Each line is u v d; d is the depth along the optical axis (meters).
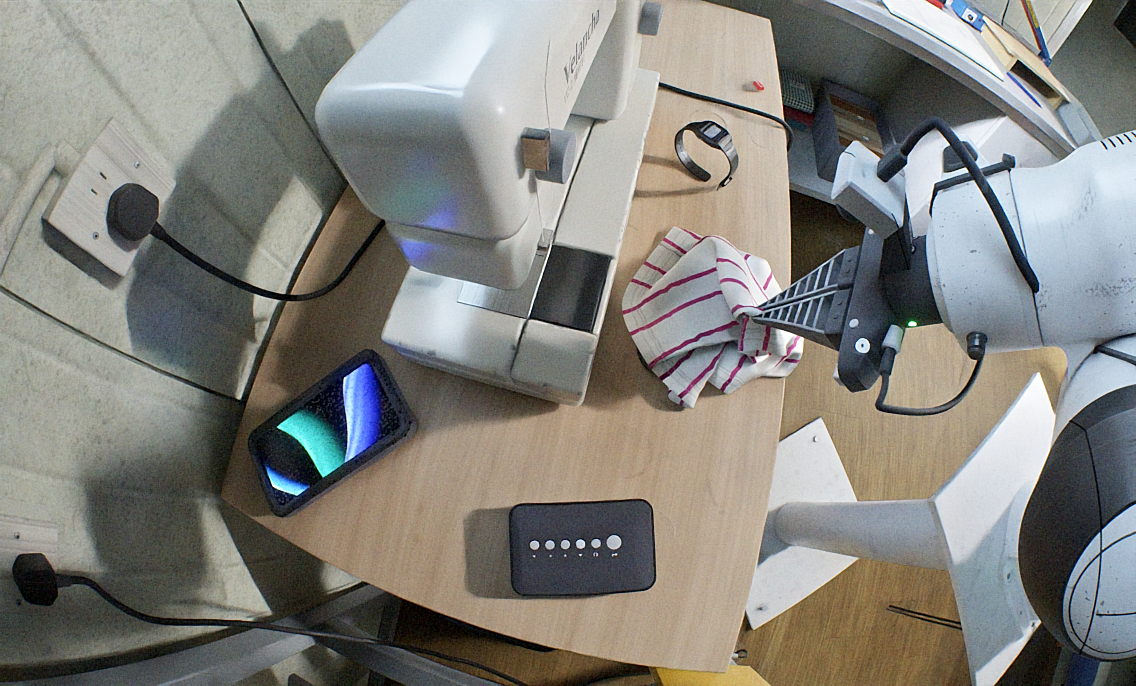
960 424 1.081
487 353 0.317
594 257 0.357
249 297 0.366
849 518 0.678
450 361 0.319
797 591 0.912
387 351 0.388
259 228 0.358
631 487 0.346
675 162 0.478
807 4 0.628
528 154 0.163
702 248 0.402
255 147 0.318
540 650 0.628
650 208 0.451
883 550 0.549
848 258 0.239
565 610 0.306
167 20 0.160
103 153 0.140
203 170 0.263
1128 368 0.056
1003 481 0.319
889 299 0.188
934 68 0.877
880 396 0.174
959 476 0.327
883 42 1.042
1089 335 0.088
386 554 0.318
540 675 0.850
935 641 0.801
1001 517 0.302
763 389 0.378
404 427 0.341
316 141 0.405
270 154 0.342
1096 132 0.487
